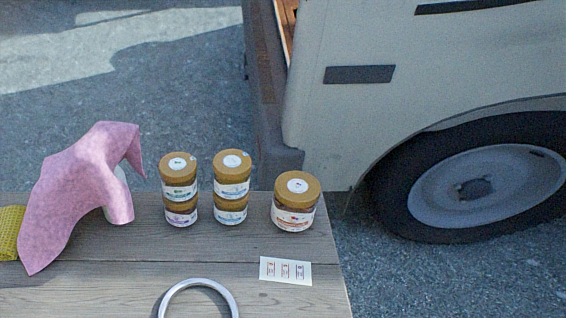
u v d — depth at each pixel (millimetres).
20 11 3412
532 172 1427
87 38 3029
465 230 1596
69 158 714
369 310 1504
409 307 1503
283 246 822
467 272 1585
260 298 750
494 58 1081
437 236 1617
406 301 1519
